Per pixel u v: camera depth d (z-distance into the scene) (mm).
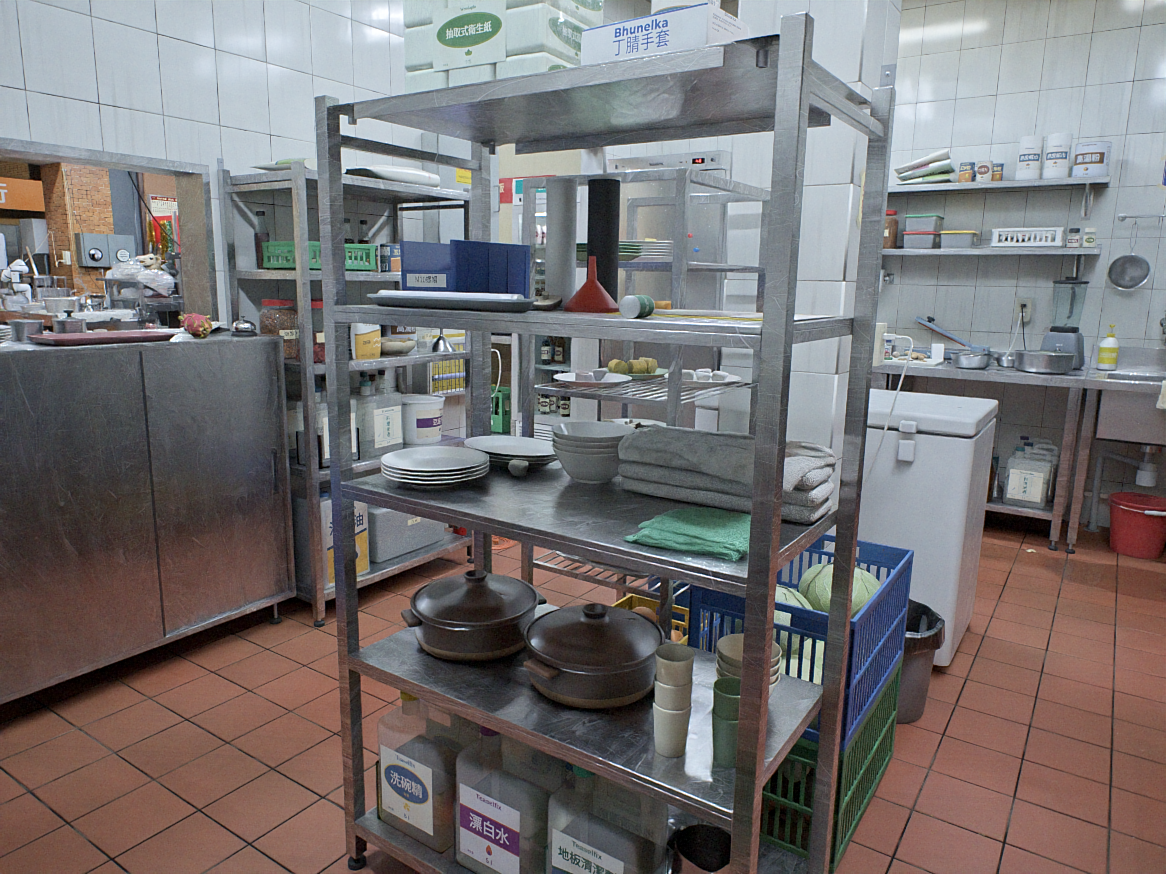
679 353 1795
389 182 2902
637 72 1065
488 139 1691
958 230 4465
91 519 2285
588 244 1524
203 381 2535
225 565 2679
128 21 2522
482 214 1782
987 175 4154
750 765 1121
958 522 2489
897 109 4550
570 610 1561
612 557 1202
